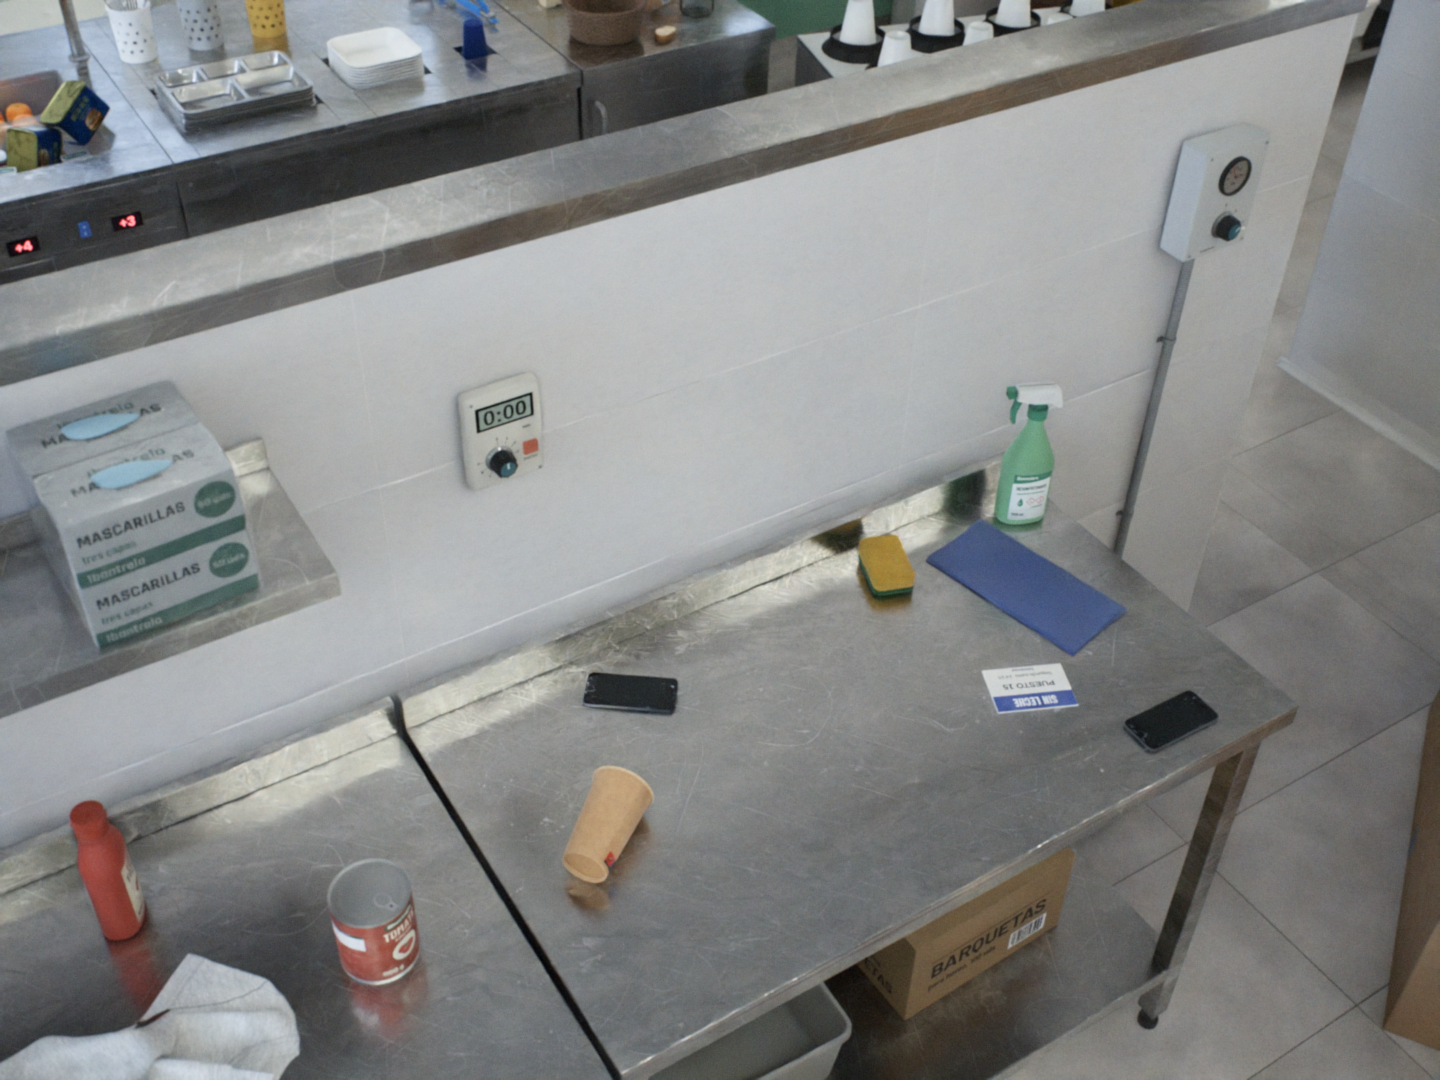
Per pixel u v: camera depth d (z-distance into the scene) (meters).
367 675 2.257
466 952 1.987
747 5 5.222
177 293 1.777
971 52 2.358
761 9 5.262
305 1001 1.926
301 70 3.866
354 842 2.114
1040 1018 2.707
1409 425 4.333
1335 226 4.328
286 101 3.783
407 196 1.965
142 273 1.807
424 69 4.017
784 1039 2.657
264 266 1.827
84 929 1.995
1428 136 3.990
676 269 2.149
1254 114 2.658
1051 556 2.611
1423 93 3.963
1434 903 2.803
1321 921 3.124
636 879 2.081
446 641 2.307
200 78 3.836
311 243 1.870
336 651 2.199
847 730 2.297
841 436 2.538
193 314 1.782
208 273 1.812
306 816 2.145
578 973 1.968
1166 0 2.540
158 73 3.828
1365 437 4.384
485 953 1.986
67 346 1.721
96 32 4.101
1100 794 2.219
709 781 2.215
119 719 2.057
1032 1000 2.733
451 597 2.262
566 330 2.103
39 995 1.921
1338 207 4.299
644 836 2.137
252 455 1.917
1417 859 3.121
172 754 2.140
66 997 1.920
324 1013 1.914
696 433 2.350
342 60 3.897
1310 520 4.094
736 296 2.238
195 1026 1.877
